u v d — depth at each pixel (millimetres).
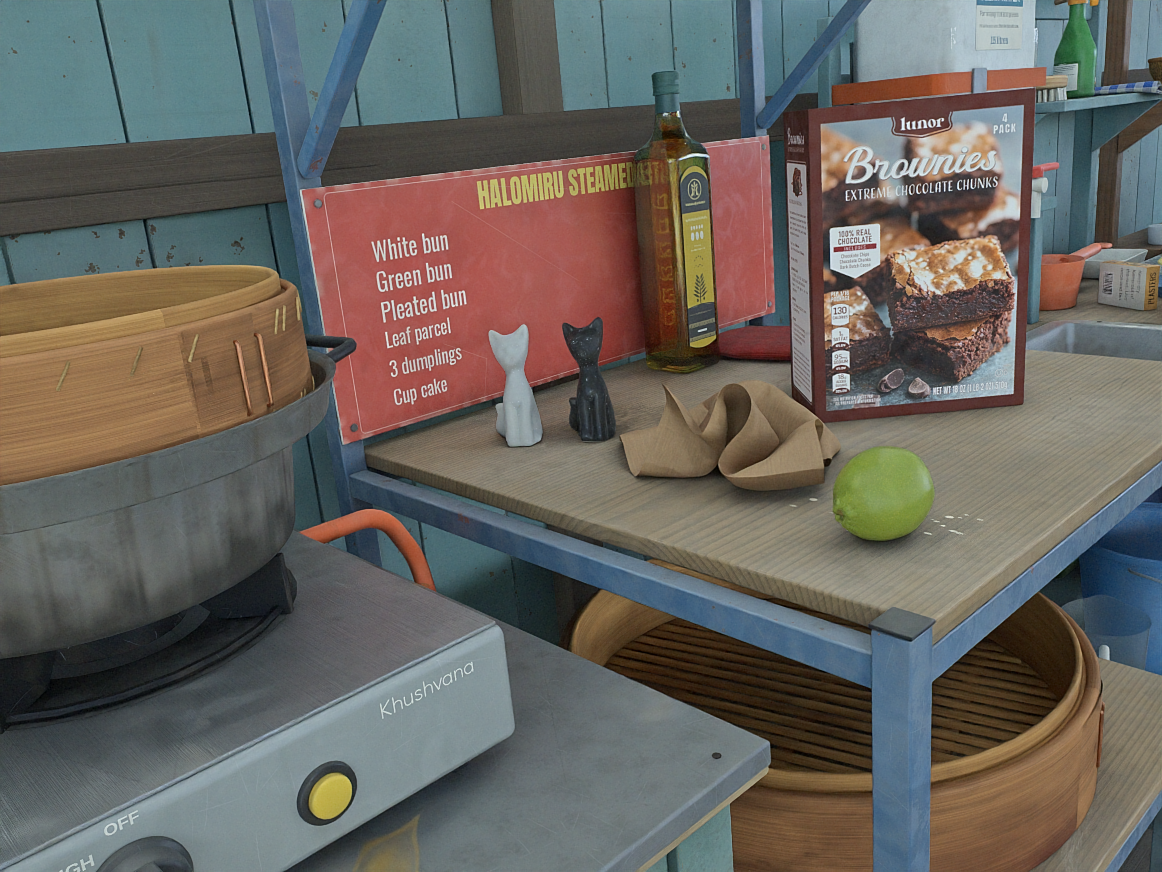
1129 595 1549
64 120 924
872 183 872
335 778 479
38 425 423
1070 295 1779
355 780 492
